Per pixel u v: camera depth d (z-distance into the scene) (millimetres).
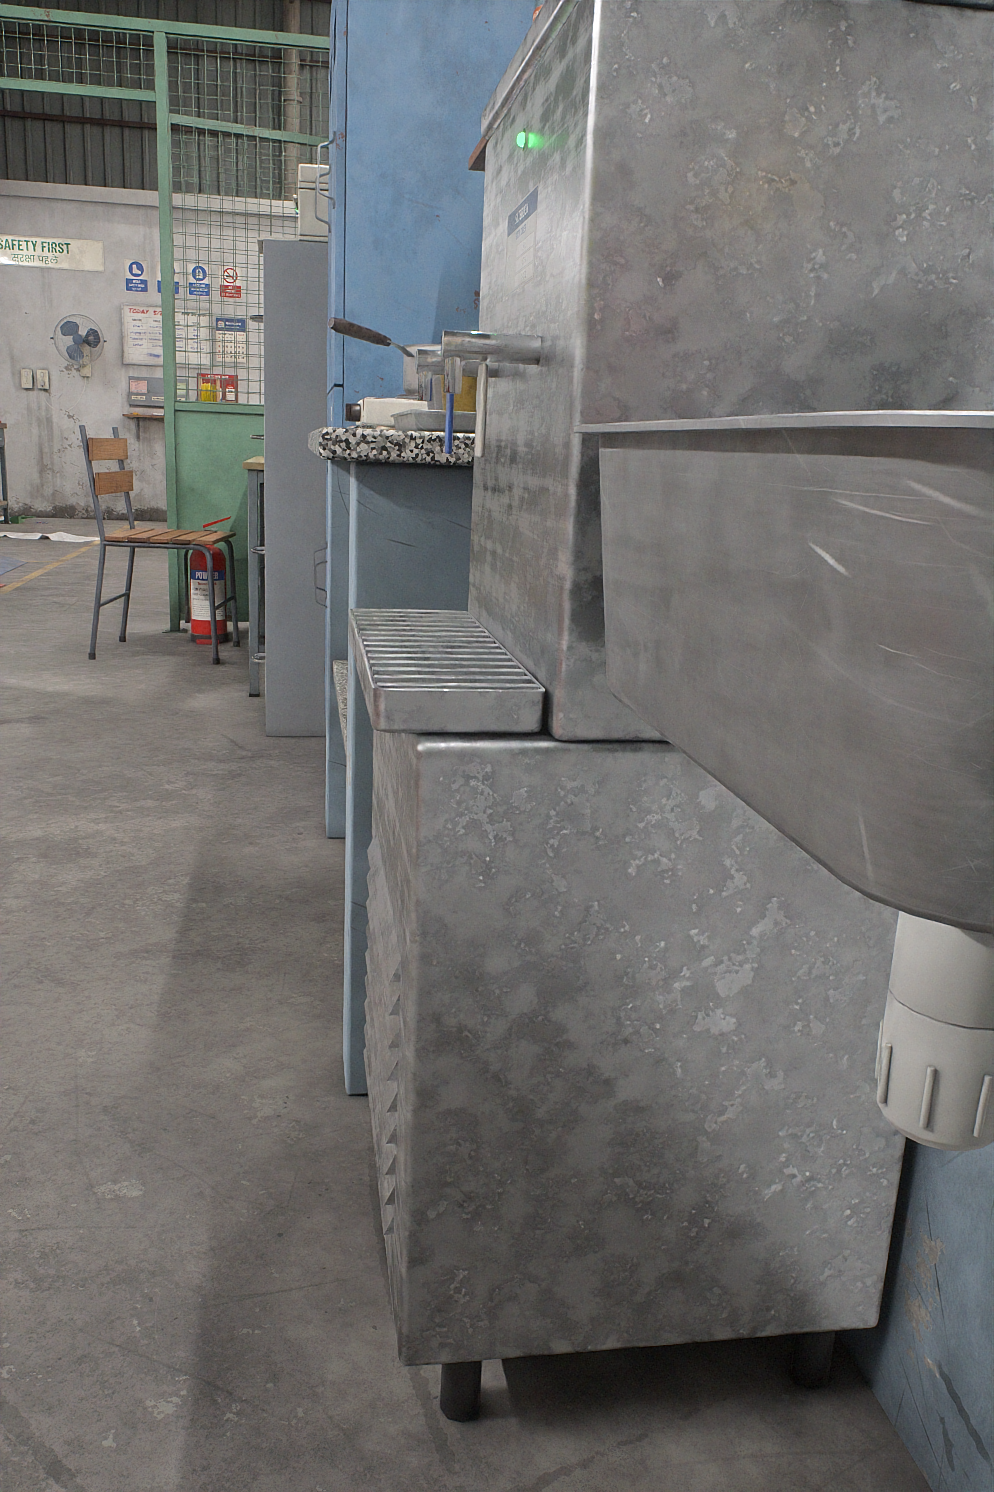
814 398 816
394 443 1291
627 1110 942
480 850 864
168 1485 950
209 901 2144
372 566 1352
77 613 5425
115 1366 1069
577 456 801
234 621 4724
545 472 878
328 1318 1139
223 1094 1518
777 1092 960
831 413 335
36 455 10956
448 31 2356
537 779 856
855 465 351
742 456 439
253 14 12452
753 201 775
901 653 340
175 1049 1623
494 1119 925
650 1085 939
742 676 457
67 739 3217
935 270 806
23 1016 1695
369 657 965
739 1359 1110
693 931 909
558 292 835
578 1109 934
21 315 10632
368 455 1290
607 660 668
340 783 2478
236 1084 1542
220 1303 1152
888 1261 1048
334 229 2473
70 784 2811
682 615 525
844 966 939
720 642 479
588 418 795
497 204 1089
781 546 410
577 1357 1103
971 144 788
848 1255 1015
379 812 1200
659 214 768
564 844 873
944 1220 958
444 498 1345
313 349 3095
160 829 2521
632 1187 962
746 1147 969
